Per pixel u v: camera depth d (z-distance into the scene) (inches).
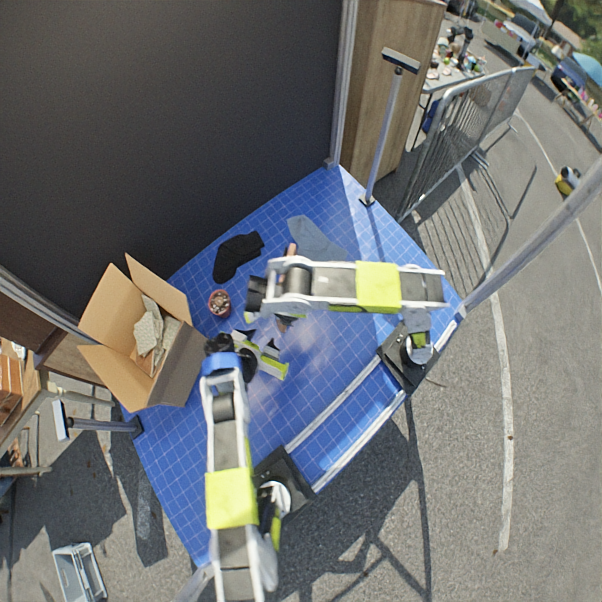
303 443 27.53
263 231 38.51
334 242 37.96
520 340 61.76
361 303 14.92
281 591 38.46
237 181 33.05
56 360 28.37
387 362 30.30
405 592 37.33
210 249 37.21
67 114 11.72
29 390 25.48
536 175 96.93
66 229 17.62
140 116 17.58
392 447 52.26
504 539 39.32
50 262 17.58
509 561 36.01
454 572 37.96
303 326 32.99
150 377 29.20
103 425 20.06
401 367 29.47
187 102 20.28
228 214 36.21
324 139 39.30
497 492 45.36
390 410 28.31
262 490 19.80
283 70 24.98
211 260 36.47
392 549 42.53
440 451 51.29
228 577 8.15
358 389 30.04
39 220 14.32
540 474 45.05
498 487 45.88
